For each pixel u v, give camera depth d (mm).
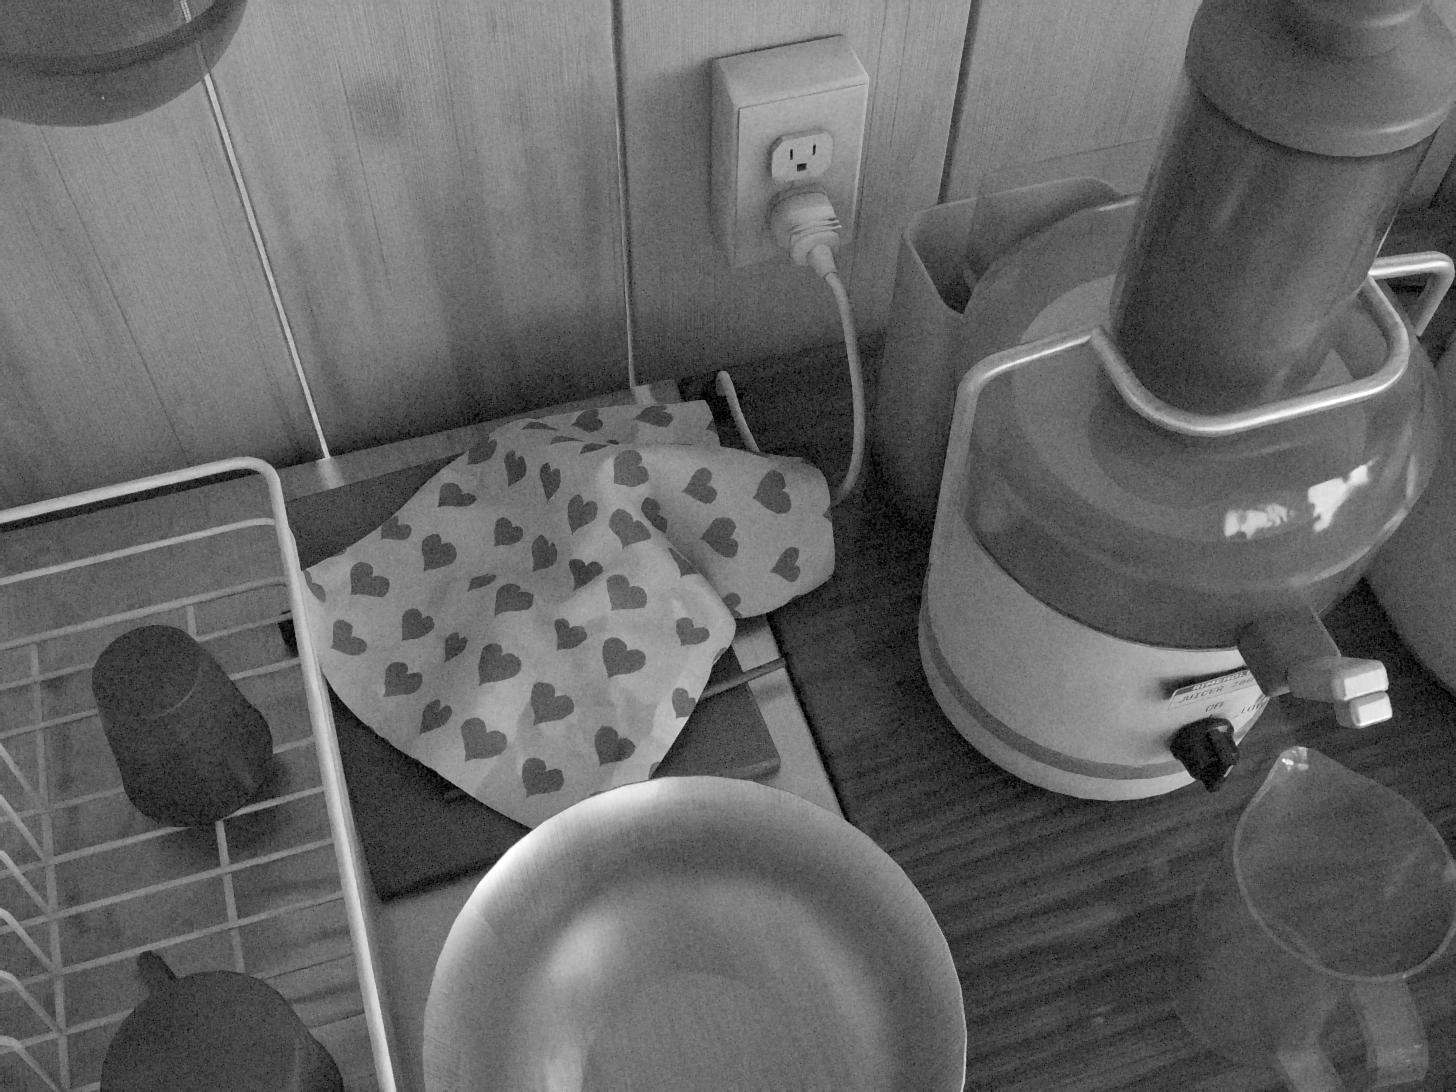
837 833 711
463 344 930
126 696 718
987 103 903
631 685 812
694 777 716
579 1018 739
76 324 825
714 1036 742
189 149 760
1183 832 812
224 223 802
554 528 865
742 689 844
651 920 757
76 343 836
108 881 788
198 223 797
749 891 757
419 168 814
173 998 648
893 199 943
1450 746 843
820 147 825
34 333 821
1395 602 859
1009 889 793
